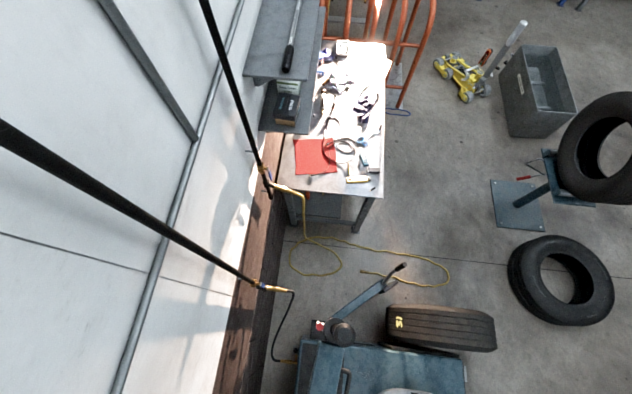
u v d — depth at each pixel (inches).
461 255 102.26
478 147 120.12
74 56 14.69
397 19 151.63
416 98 130.54
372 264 101.08
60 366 15.73
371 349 69.81
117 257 19.32
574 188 79.43
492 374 87.84
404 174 115.16
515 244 103.79
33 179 13.26
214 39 27.08
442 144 120.74
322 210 100.36
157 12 20.90
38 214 13.66
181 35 24.34
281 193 88.67
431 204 110.02
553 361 89.18
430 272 99.94
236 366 54.61
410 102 129.64
